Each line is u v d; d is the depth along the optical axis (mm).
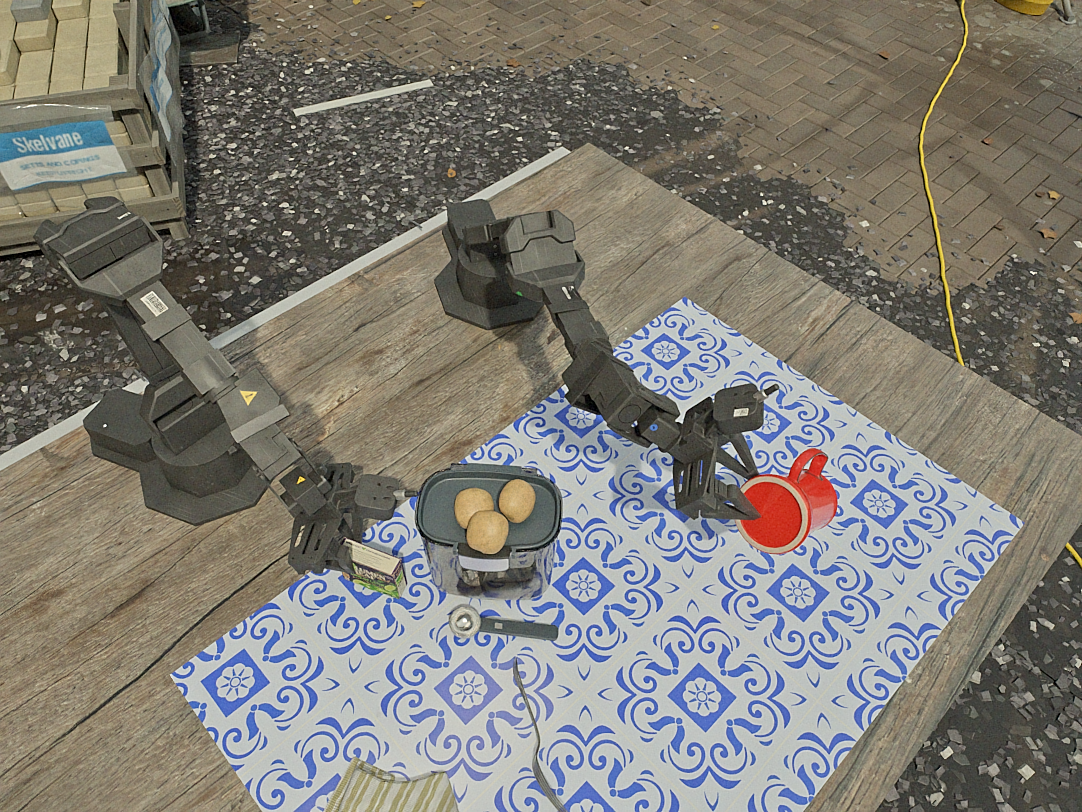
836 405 1312
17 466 1214
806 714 1002
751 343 1396
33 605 1077
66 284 2770
